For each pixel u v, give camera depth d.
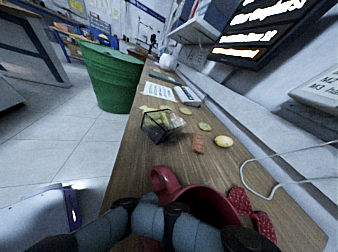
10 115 0.857
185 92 0.548
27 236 0.360
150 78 0.637
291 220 0.192
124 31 2.832
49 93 1.219
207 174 0.205
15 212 0.389
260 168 0.292
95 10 2.622
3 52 1.000
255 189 0.220
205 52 0.745
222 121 0.496
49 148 0.772
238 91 0.440
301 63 0.274
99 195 0.666
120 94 1.112
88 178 0.716
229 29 0.411
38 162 0.685
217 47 0.466
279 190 0.247
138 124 0.248
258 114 0.328
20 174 0.611
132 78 1.018
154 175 0.145
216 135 0.354
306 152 0.226
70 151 0.808
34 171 0.643
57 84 1.356
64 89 1.379
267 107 0.330
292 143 0.248
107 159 0.864
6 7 0.700
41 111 0.992
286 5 0.243
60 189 0.487
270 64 0.342
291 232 0.173
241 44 0.345
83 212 0.584
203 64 0.735
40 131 0.844
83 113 1.168
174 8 2.370
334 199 0.187
